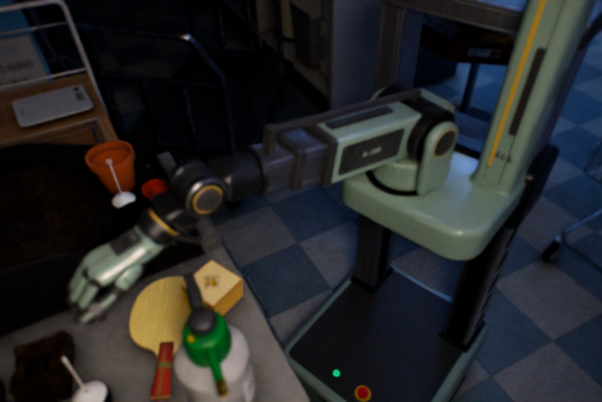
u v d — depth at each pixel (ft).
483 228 3.200
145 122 8.308
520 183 3.482
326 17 9.303
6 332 3.182
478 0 3.200
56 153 3.984
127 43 12.535
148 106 6.993
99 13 13.840
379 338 5.363
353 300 5.721
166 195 2.431
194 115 8.430
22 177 3.848
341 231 7.684
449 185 3.489
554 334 6.341
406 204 3.365
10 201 3.655
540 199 8.085
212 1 14.097
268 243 7.544
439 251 3.339
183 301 3.288
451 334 5.275
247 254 7.396
